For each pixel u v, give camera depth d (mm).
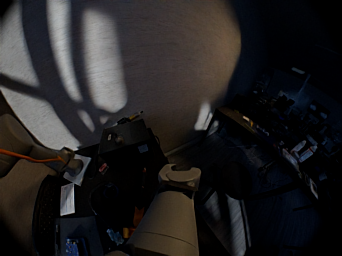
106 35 186
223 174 456
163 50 340
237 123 585
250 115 697
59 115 236
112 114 420
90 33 146
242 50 566
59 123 251
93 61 226
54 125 233
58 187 135
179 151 1127
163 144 877
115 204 181
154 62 363
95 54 213
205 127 1188
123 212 164
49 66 108
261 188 494
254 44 585
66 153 190
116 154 242
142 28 230
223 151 1114
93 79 270
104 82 306
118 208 172
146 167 320
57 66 135
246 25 337
